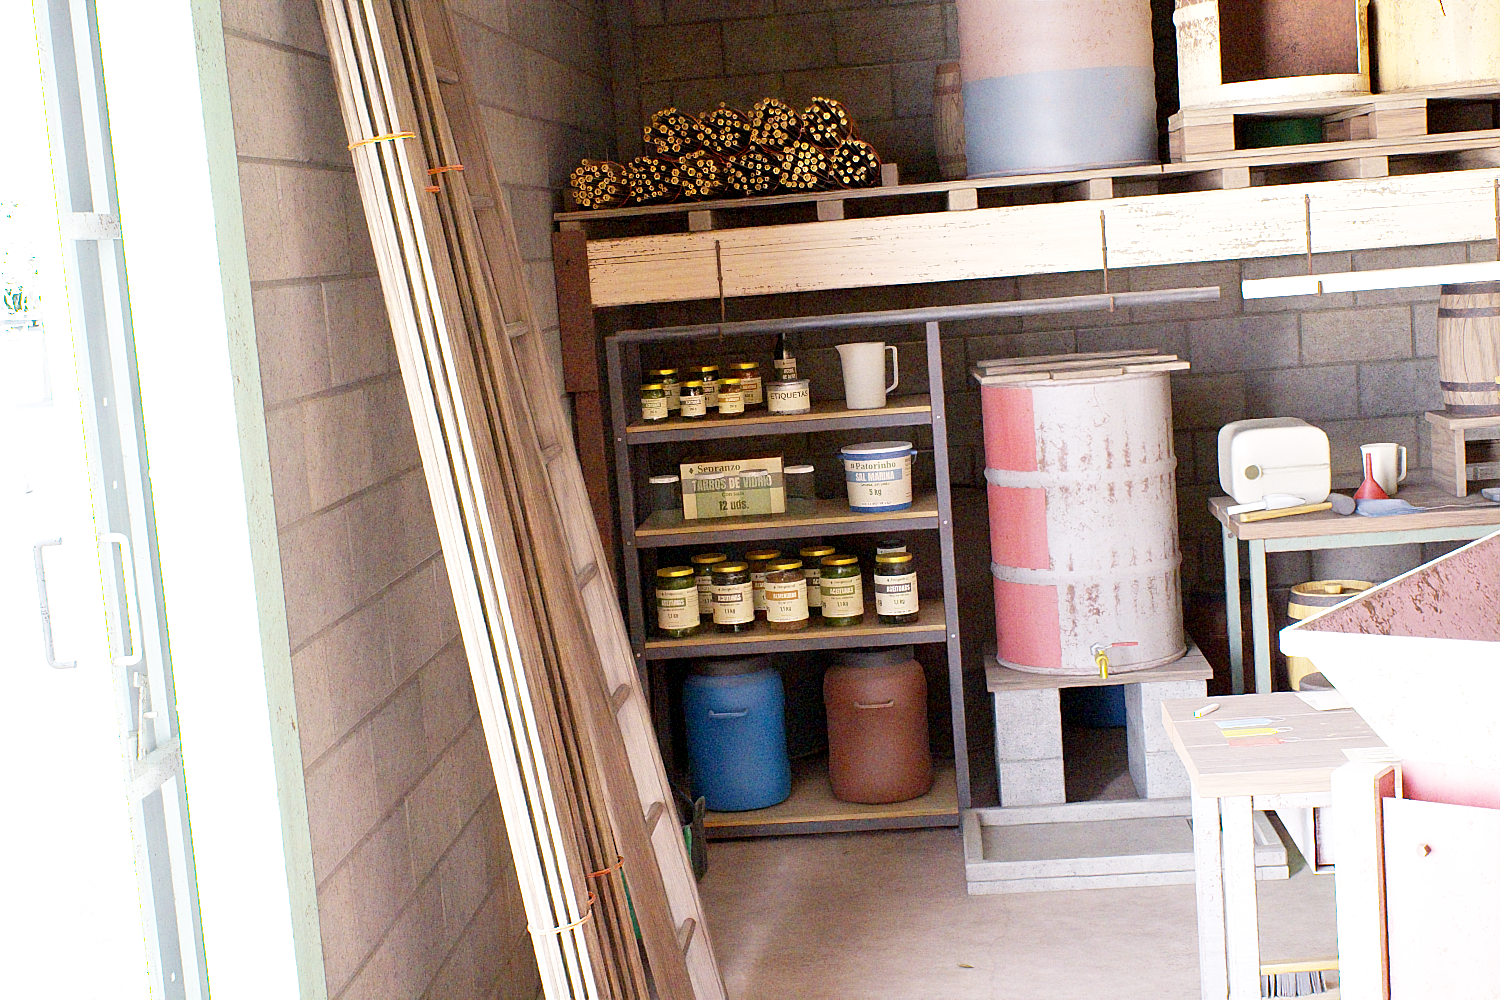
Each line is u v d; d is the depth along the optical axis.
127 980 3.367
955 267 5.923
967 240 5.910
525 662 3.656
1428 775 2.180
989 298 7.512
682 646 6.184
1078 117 5.903
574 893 3.683
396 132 3.531
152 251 3.144
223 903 3.273
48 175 3.202
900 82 7.436
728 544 7.085
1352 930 2.199
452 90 4.497
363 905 3.670
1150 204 5.857
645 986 4.088
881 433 7.608
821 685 7.281
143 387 3.173
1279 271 7.419
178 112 3.113
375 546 3.905
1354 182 5.806
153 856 3.528
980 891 5.621
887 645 6.359
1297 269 7.413
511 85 5.556
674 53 7.484
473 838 4.537
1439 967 2.154
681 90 7.500
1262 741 3.889
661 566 7.644
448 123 4.169
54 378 3.244
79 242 3.392
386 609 3.962
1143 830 5.966
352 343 3.841
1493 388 6.172
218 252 3.140
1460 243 7.364
